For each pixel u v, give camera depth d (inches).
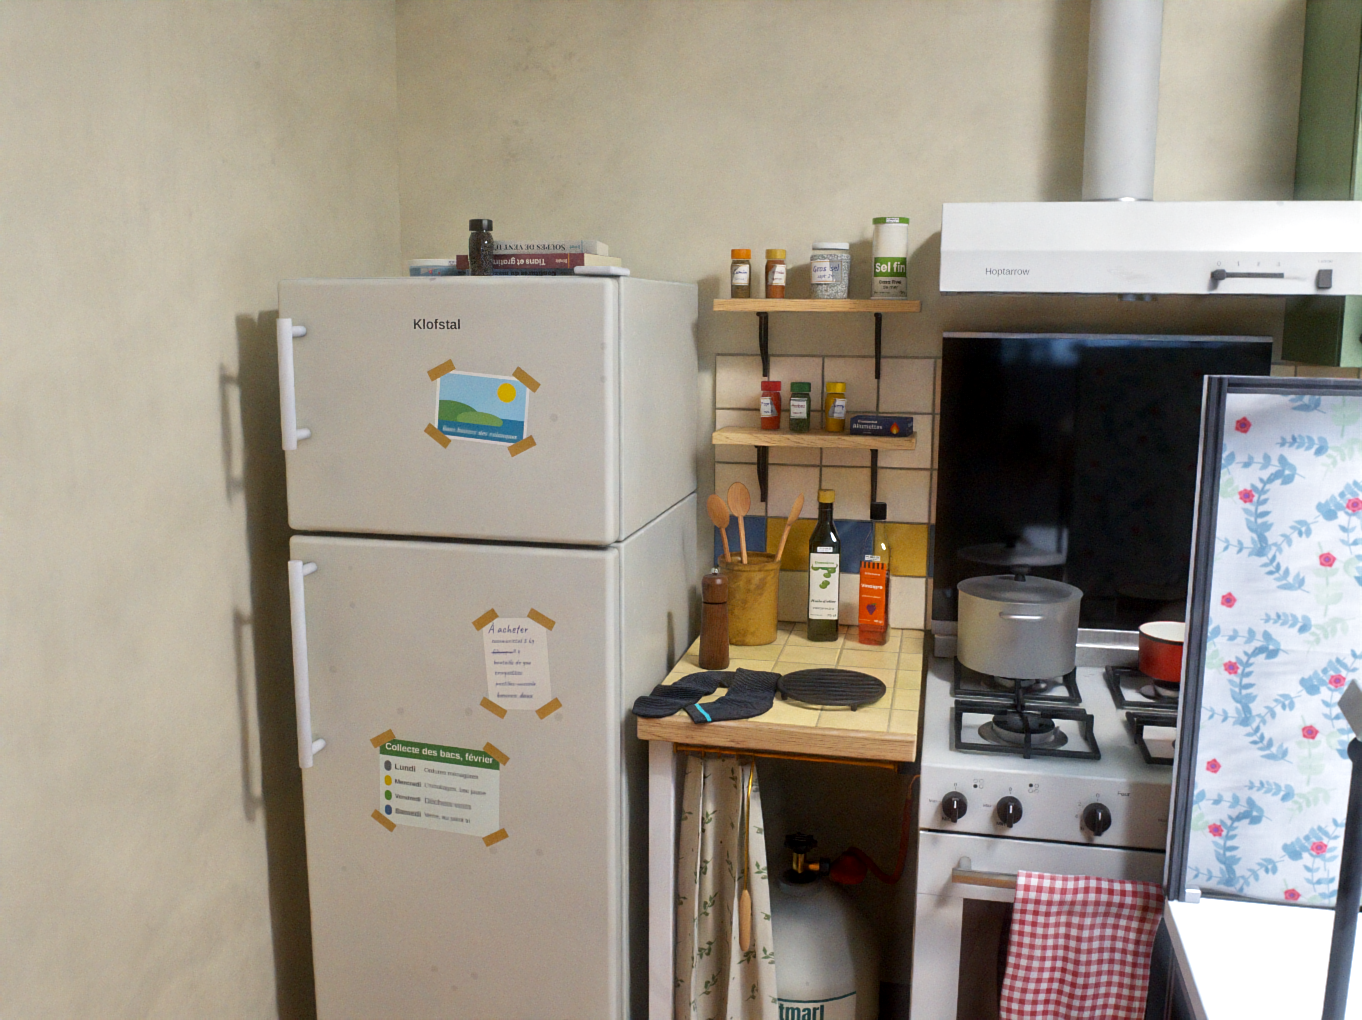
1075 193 84.20
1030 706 76.84
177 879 70.43
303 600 72.19
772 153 88.55
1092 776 66.68
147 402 66.21
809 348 90.22
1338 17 71.89
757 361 90.86
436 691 73.29
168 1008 69.85
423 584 72.33
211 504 72.56
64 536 60.19
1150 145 77.51
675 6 88.43
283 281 71.41
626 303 70.19
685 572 89.63
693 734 71.16
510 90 92.28
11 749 57.06
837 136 87.29
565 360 68.06
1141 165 77.36
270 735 80.09
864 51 85.91
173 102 67.15
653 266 91.93
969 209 69.49
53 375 58.95
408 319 69.84
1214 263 65.86
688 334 87.29
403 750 74.43
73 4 58.91
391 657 73.63
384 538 73.17
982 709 73.52
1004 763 68.65
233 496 74.83
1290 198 81.06
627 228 91.92
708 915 75.48
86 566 61.88
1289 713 58.00
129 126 63.59
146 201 65.31
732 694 75.35
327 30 83.41
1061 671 79.68
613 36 89.83
